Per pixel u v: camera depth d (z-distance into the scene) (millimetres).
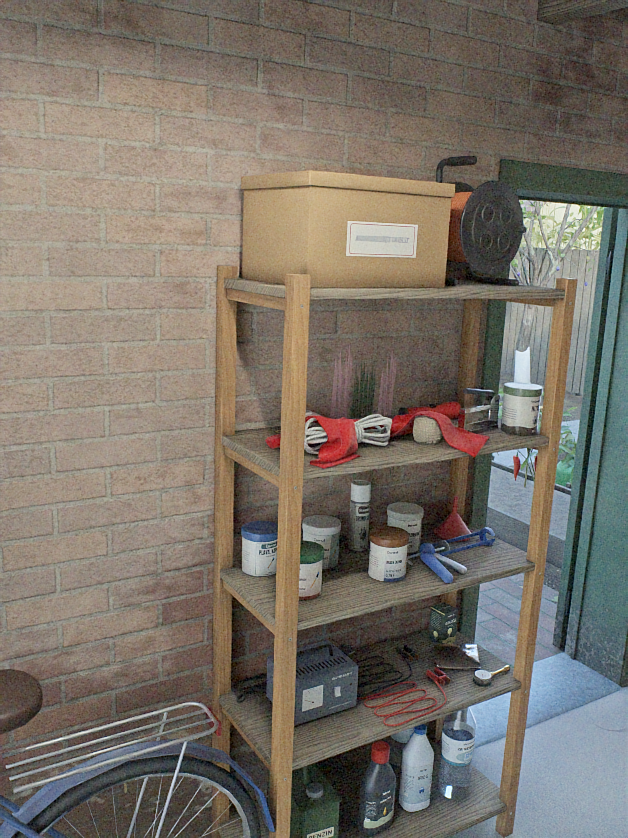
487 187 1979
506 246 2054
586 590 3409
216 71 1848
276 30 1902
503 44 2265
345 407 2249
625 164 2637
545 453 2151
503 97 2307
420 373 2368
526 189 2429
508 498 5232
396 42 2081
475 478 2565
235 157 1919
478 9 2194
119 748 1646
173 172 1848
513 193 2040
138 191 1815
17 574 1861
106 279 1821
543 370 10179
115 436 1914
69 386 1830
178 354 1953
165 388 1955
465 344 2393
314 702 2055
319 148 2032
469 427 2115
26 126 1661
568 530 3474
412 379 2357
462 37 2187
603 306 3237
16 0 1599
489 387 2509
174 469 2015
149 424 1953
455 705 2176
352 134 2073
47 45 1648
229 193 1931
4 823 1597
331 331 2172
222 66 1853
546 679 3323
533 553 2220
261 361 2079
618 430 3198
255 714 2098
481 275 2346
